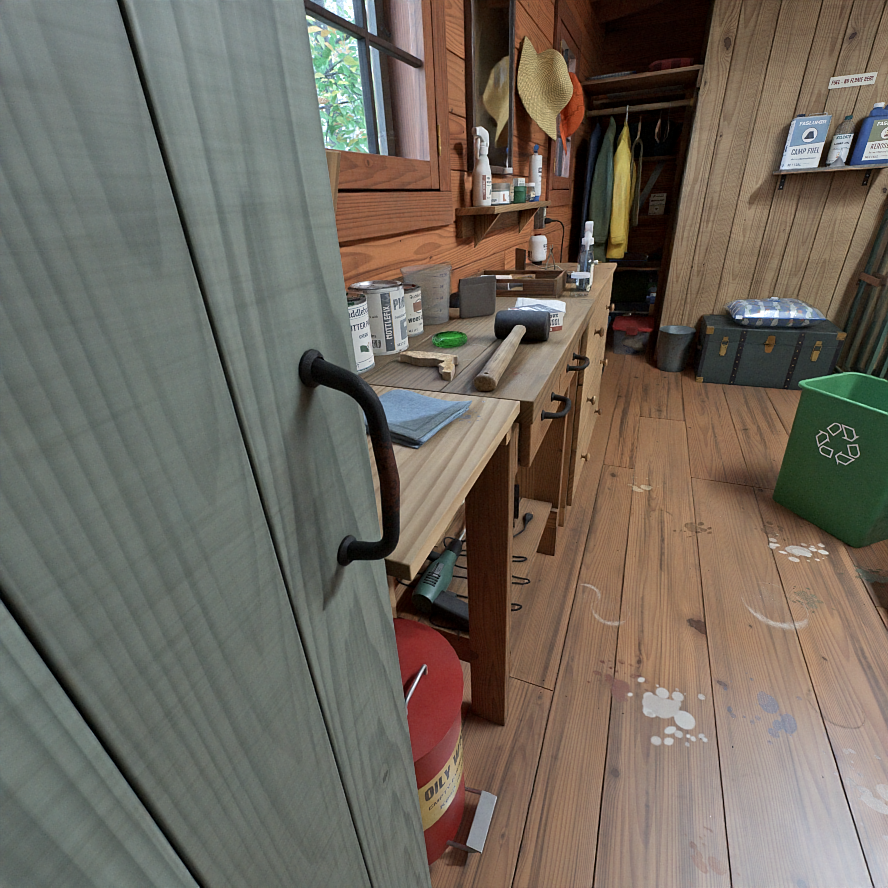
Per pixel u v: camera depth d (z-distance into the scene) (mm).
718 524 1749
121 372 158
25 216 128
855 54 2396
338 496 292
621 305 4069
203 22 167
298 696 282
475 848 872
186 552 192
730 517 1782
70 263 139
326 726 321
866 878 845
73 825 164
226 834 239
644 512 1836
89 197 142
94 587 159
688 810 951
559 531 1759
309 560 273
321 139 232
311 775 309
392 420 601
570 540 1710
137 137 152
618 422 2563
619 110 3060
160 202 162
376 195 976
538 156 1913
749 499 1878
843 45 2398
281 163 210
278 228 214
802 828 915
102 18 138
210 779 223
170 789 202
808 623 1338
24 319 131
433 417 600
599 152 3027
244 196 194
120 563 167
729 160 2776
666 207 3898
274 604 249
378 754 408
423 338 995
